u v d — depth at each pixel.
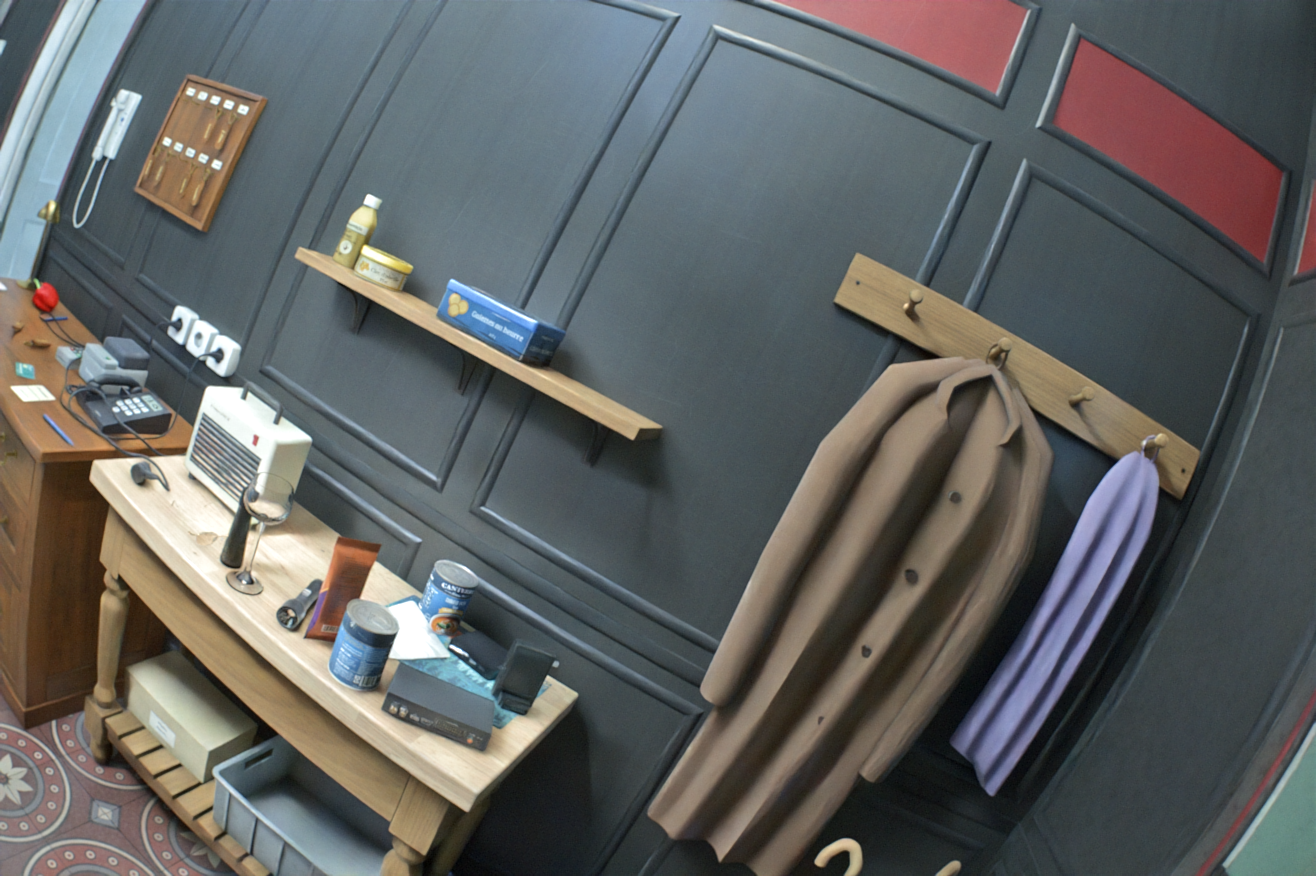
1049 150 1.155
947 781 1.217
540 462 1.385
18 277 2.371
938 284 1.214
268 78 1.553
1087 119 1.131
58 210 1.650
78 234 1.765
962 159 1.196
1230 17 1.021
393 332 1.456
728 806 1.237
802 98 1.259
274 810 1.293
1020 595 1.188
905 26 1.207
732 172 1.293
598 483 1.360
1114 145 1.120
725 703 1.185
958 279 1.206
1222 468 1.083
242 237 1.563
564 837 1.394
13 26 2.060
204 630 1.084
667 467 1.330
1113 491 1.074
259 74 1.562
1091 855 0.881
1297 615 0.688
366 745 1.006
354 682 0.994
